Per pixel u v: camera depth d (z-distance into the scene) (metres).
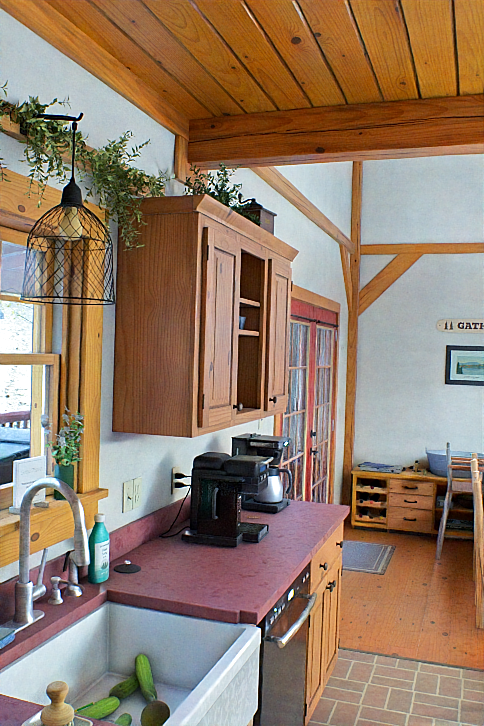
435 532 6.079
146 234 2.312
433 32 1.988
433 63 2.205
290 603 2.331
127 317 2.338
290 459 4.742
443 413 6.436
